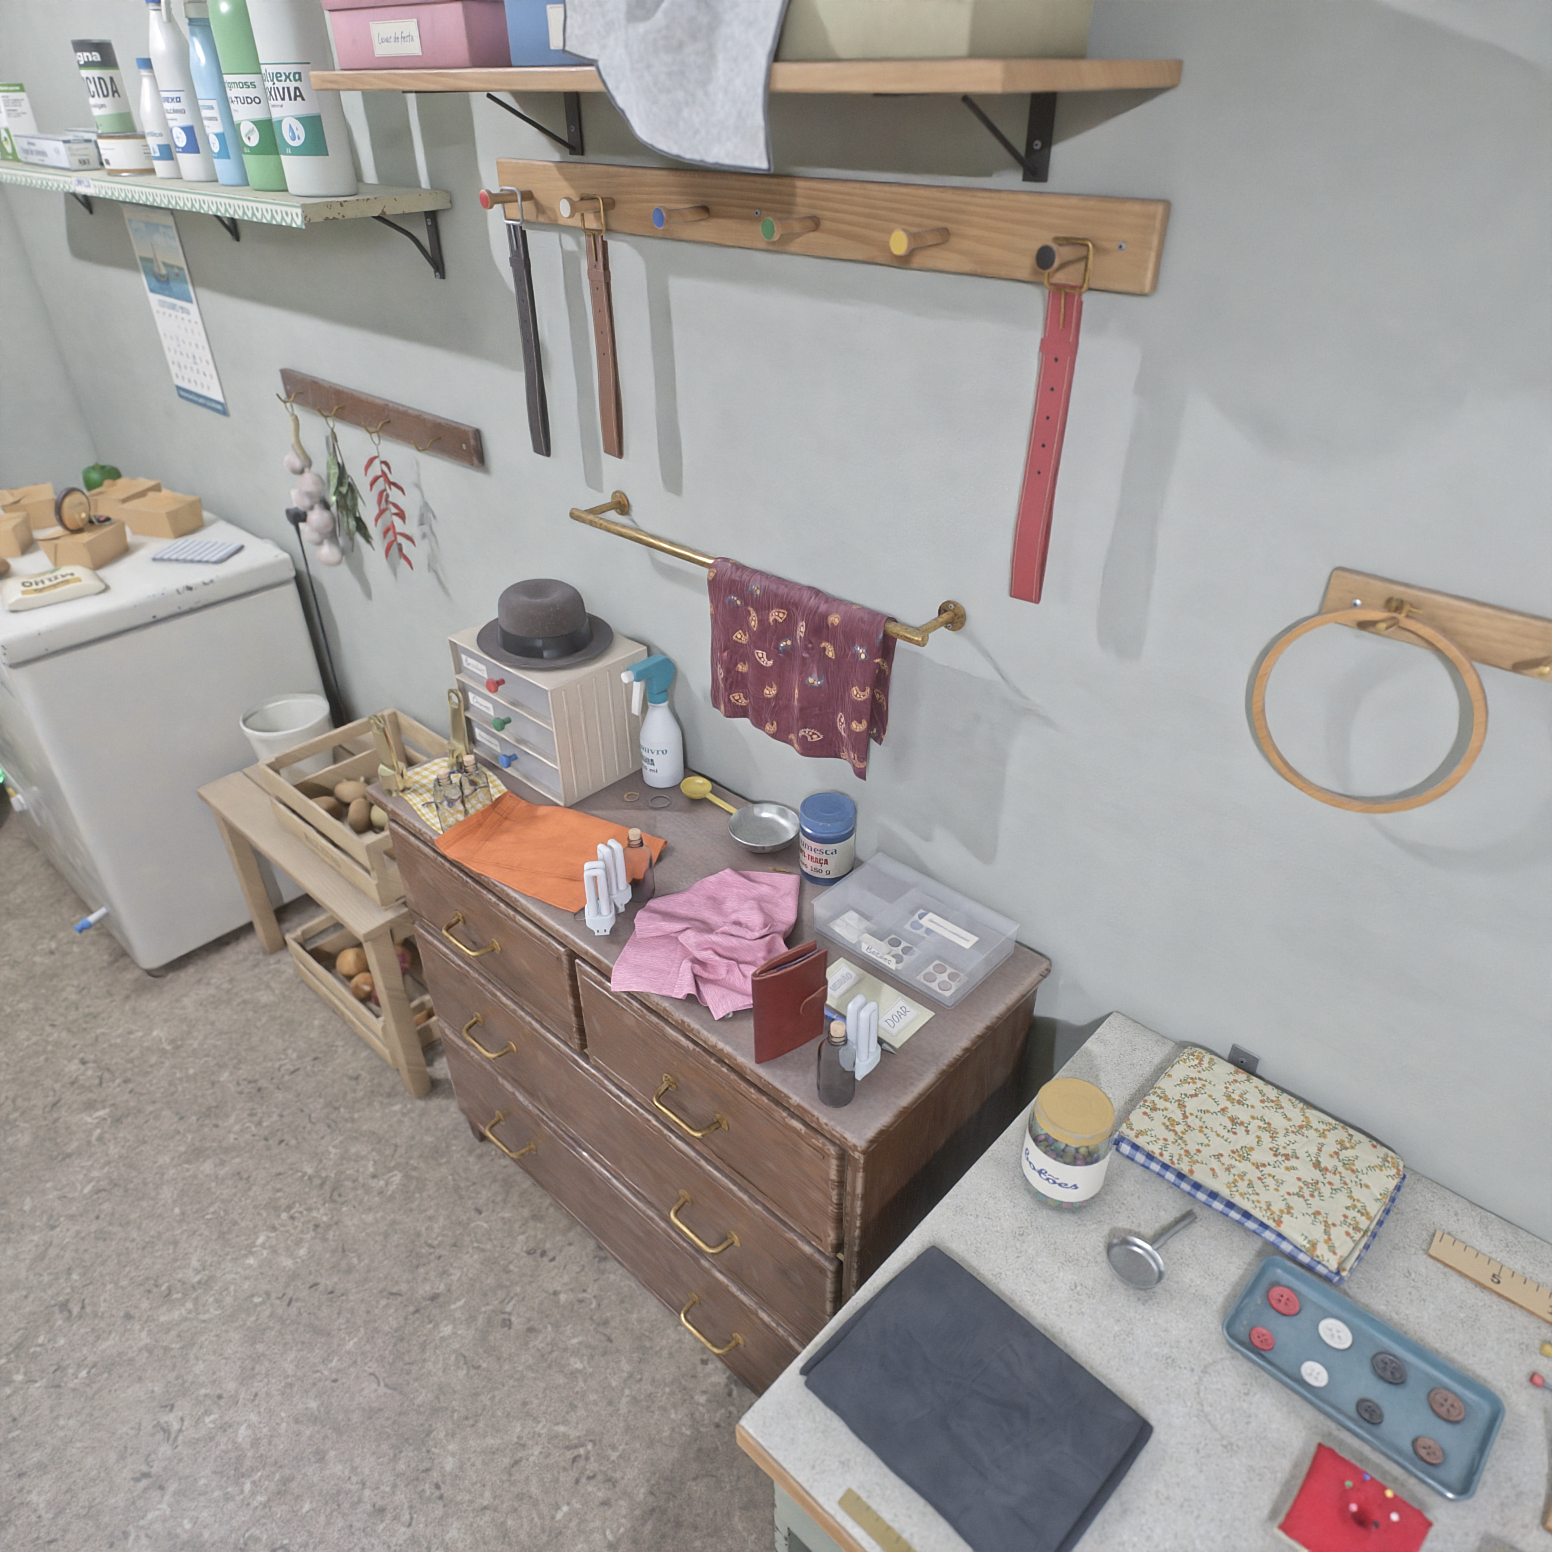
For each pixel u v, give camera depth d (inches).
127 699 84.93
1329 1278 38.87
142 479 107.14
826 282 45.05
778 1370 57.61
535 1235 74.29
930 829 54.22
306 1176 78.45
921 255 40.67
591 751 61.83
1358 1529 31.26
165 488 111.60
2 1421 64.32
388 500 74.91
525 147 54.13
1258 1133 42.91
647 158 48.97
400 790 63.15
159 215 85.73
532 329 56.27
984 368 41.67
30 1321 69.48
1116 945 48.98
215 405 93.52
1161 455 38.30
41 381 116.31
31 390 115.96
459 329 64.41
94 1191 77.56
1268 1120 43.50
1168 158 34.22
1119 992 50.01
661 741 61.89
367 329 71.57
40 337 114.82
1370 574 34.95
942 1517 32.53
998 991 49.38
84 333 109.25
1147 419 38.11
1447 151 29.41
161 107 66.10
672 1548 58.46
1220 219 33.92
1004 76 26.92
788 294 46.66
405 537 76.35
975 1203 41.96
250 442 92.09
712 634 54.27
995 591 45.58
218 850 95.32
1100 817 46.65
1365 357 32.74
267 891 100.44
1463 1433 34.64
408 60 43.59
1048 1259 39.96
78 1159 79.87
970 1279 38.51
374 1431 63.65
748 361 49.79
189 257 85.53
